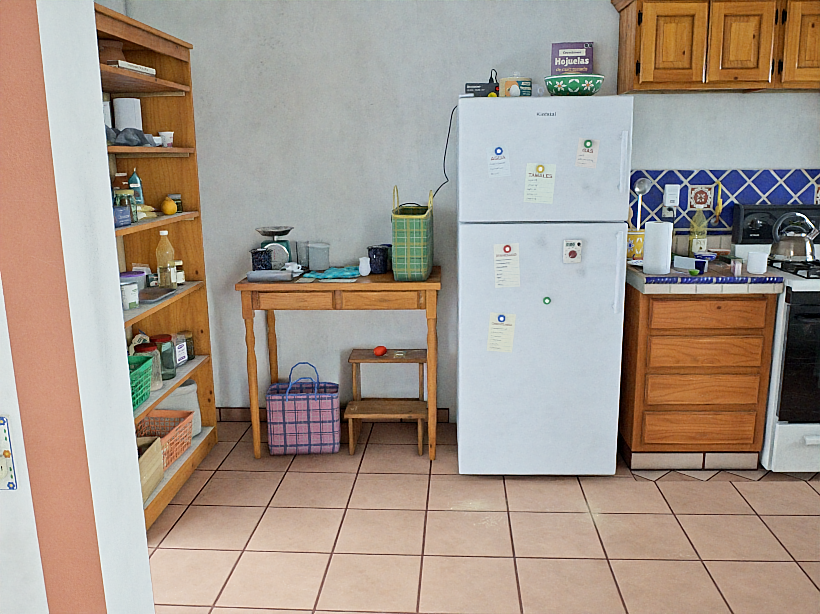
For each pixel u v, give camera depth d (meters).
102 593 1.014
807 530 2.702
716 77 3.125
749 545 2.608
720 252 3.464
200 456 3.388
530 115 2.812
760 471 3.215
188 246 3.399
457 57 3.472
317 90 3.534
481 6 3.418
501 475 3.227
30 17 0.851
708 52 3.111
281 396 3.398
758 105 3.456
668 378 3.120
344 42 3.480
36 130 0.879
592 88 2.922
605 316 2.969
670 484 3.105
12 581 1.018
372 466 3.333
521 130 2.826
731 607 2.252
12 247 0.912
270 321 3.705
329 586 2.402
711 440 3.172
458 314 3.151
